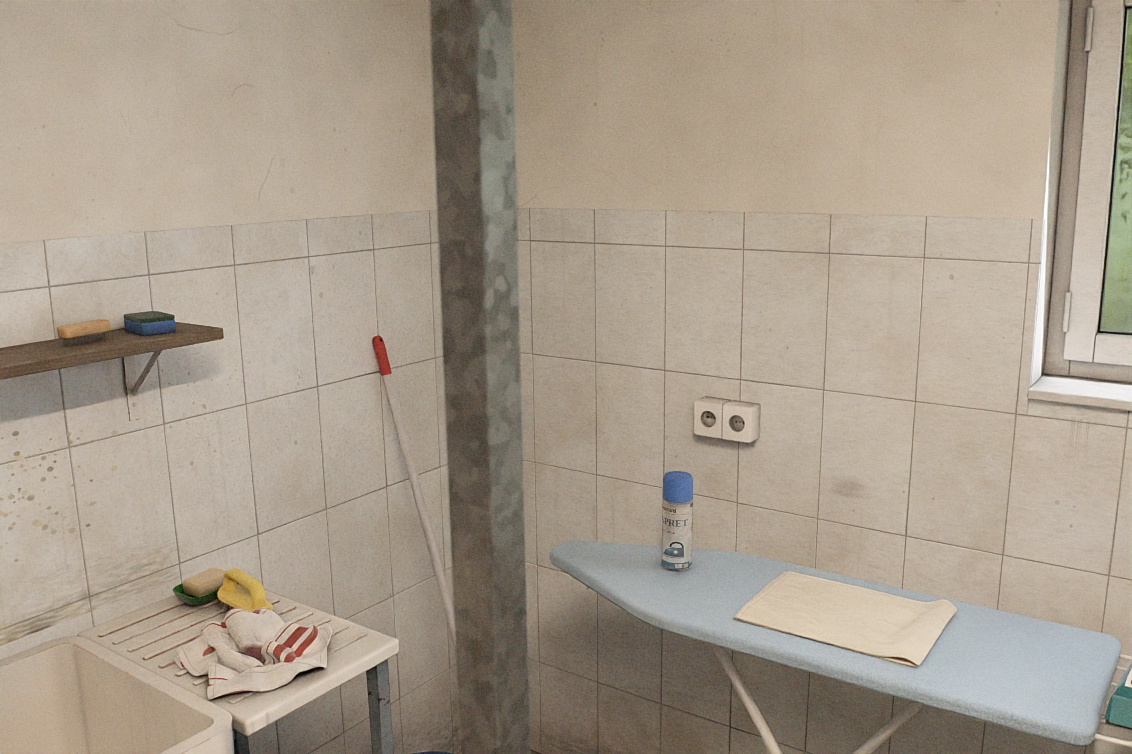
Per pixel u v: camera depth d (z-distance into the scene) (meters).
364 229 2.365
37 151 1.708
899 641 1.702
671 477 2.021
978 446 2.010
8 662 1.699
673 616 1.847
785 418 2.254
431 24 0.799
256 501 2.194
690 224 2.303
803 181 2.124
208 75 1.969
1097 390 1.893
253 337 2.138
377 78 2.340
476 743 0.929
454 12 0.783
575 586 2.715
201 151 1.978
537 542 2.766
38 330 1.749
